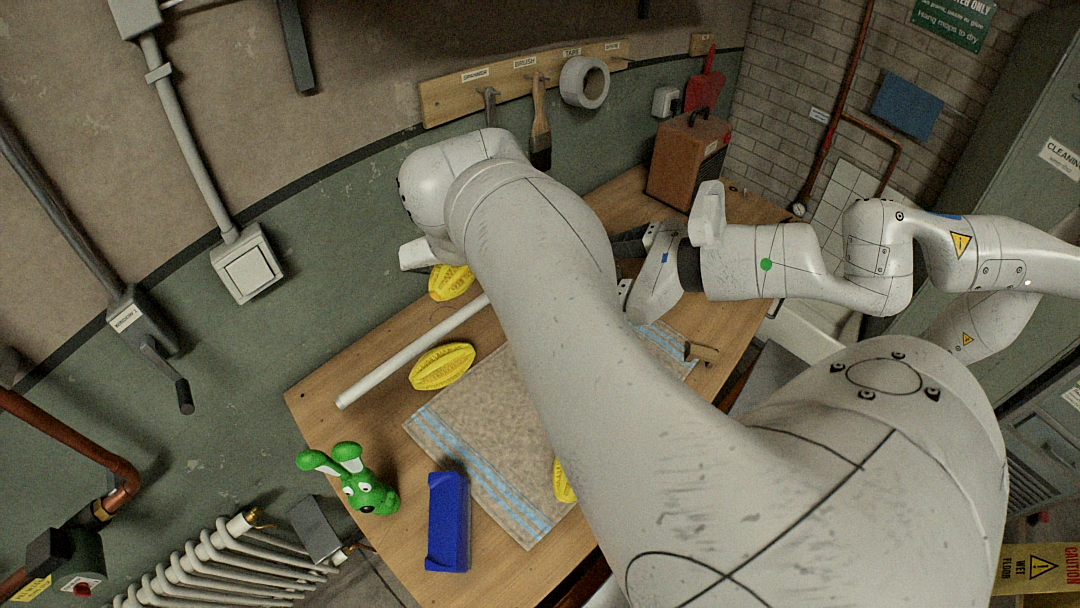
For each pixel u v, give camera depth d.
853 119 1.200
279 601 0.770
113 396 0.344
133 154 0.271
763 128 1.606
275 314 0.566
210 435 0.536
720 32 1.187
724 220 0.341
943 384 0.058
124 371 0.354
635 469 0.072
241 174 0.412
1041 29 0.385
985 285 0.186
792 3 1.131
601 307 0.104
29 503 0.222
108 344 0.321
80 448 0.258
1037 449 0.649
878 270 0.238
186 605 0.459
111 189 0.263
